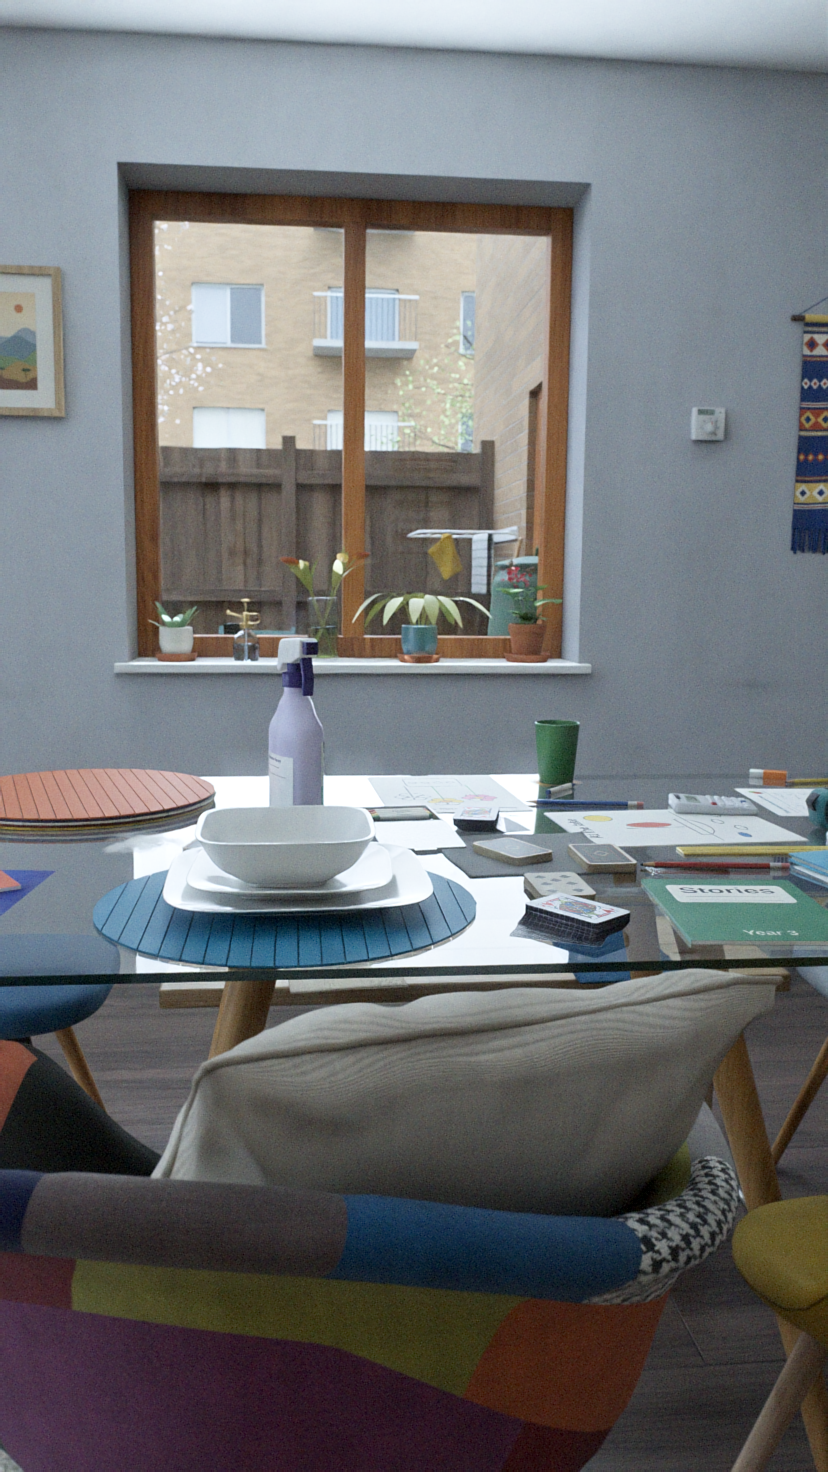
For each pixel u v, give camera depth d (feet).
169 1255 1.796
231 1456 2.121
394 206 9.962
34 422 9.287
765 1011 2.485
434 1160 2.105
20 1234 1.874
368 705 9.873
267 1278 1.856
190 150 9.124
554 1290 2.006
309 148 9.211
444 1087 2.078
